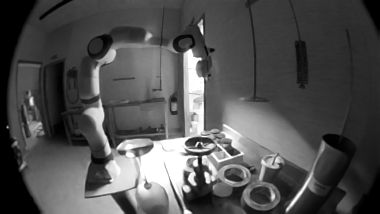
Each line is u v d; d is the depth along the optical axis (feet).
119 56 6.804
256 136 1.950
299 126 1.161
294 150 1.200
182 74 7.583
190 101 8.442
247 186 0.909
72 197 1.581
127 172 1.679
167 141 2.154
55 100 5.711
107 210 2.017
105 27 5.849
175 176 1.240
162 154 1.705
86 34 5.269
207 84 3.906
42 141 3.254
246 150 1.786
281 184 0.927
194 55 1.944
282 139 1.418
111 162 1.491
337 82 0.638
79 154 4.457
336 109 0.670
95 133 1.183
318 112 0.903
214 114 3.555
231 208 0.771
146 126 8.312
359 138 0.327
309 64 0.960
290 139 1.285
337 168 0.262
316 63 0.865
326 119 0.795
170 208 0.776
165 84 8.360
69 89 5.281
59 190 1.330
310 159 0.937
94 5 4.067
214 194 0.743
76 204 1.424
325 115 0.811
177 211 0.750
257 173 1.210
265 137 1.745
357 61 0.326
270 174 0.957
